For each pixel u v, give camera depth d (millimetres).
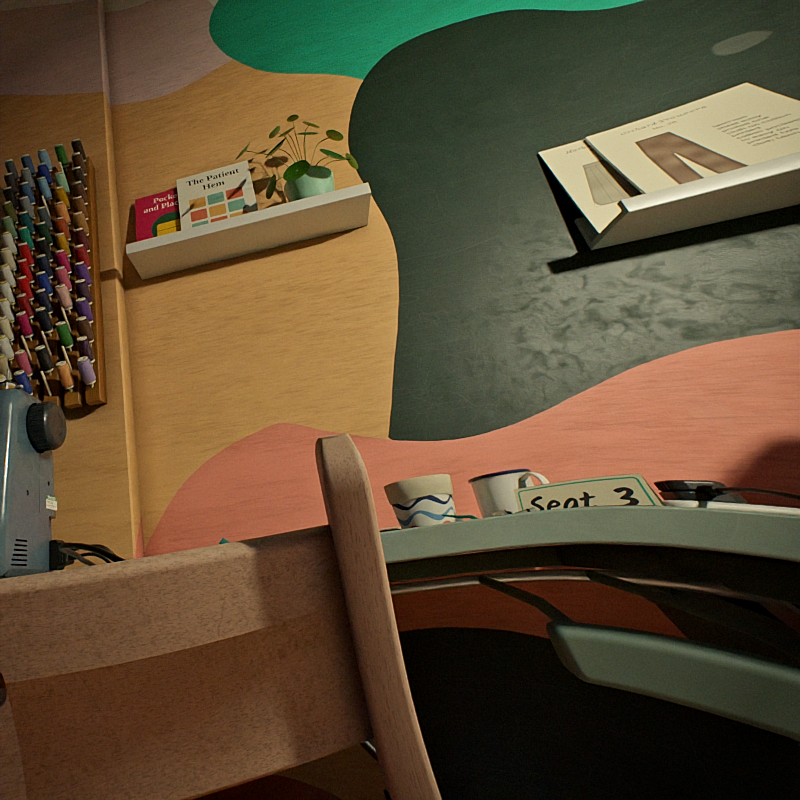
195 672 241
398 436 997
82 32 1690
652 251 1016
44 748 245
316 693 249
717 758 779
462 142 1217
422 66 1337
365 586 231
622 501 599
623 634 333
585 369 959
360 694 253
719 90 1115
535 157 1154
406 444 988
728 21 1169
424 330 1065
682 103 1122
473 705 818
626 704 796
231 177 1311
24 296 1188
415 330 1070
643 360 945
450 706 823
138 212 1356
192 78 1539
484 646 839
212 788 246
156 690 241
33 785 247
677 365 933
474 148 1202
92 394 1098
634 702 796
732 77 1120
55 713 243
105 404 1130
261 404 1091
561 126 1168
